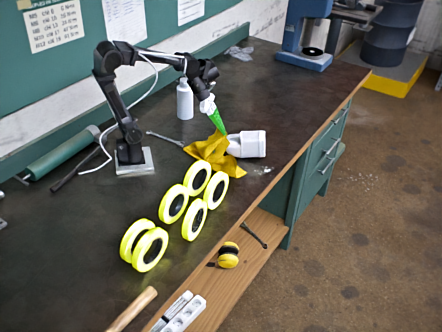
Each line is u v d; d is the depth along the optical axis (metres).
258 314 2.044
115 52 1.220
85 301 1.082
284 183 2.159
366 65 3.915
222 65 2.177
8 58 1.276
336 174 2.894
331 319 2.039
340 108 1.928
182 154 1.575
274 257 2.315
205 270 2.014
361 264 2.301
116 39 1.613
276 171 1.514
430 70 4.192
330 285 2.188
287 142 1.657
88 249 1.212
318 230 2.483
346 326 2.014
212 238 1.257
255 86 2.010
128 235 1.108
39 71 1.382
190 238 1.216
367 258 2.335
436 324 2.046
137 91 1.828
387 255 2.357
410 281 2.229
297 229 2.483
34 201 1.357
